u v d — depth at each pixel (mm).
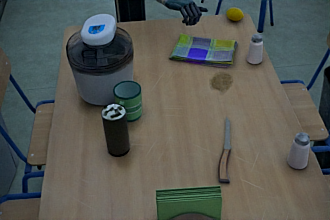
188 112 1529
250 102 1558
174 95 1598
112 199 1269
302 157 1297
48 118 1978
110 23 1480
